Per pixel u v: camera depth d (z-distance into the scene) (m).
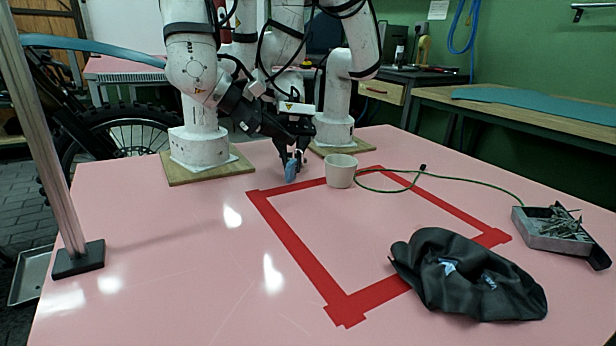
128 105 1.247
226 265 0.451
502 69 1.840
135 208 0.573
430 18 2.175
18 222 1.677
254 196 0.639
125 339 0.337
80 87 2.473
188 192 0.639
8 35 0.305
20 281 1.300
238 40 0.643
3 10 0.297
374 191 0.692
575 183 1.637
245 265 0.453
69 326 0.348
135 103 1.249
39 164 0.361
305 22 2.734
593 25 1.464
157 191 0.636
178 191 0.641
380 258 0.485
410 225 0.575
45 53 2.375
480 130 1.983
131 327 0.351
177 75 0.464
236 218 0.563
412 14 2.299
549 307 0.414
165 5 0.441
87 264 0.421
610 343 1.201
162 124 1.339
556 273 0.477
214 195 0.634
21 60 0.318
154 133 2.471
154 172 0.715
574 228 0.523
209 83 0.486
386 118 2.718
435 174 0.799
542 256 0.513
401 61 1.896
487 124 1.975
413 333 0.365
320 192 0.673
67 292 0.390
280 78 0.758
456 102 1.349
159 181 0.676
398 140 1.043
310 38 2.779
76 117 1.100
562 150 1.660
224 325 0.360
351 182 0.705
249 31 0.634
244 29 0.630
